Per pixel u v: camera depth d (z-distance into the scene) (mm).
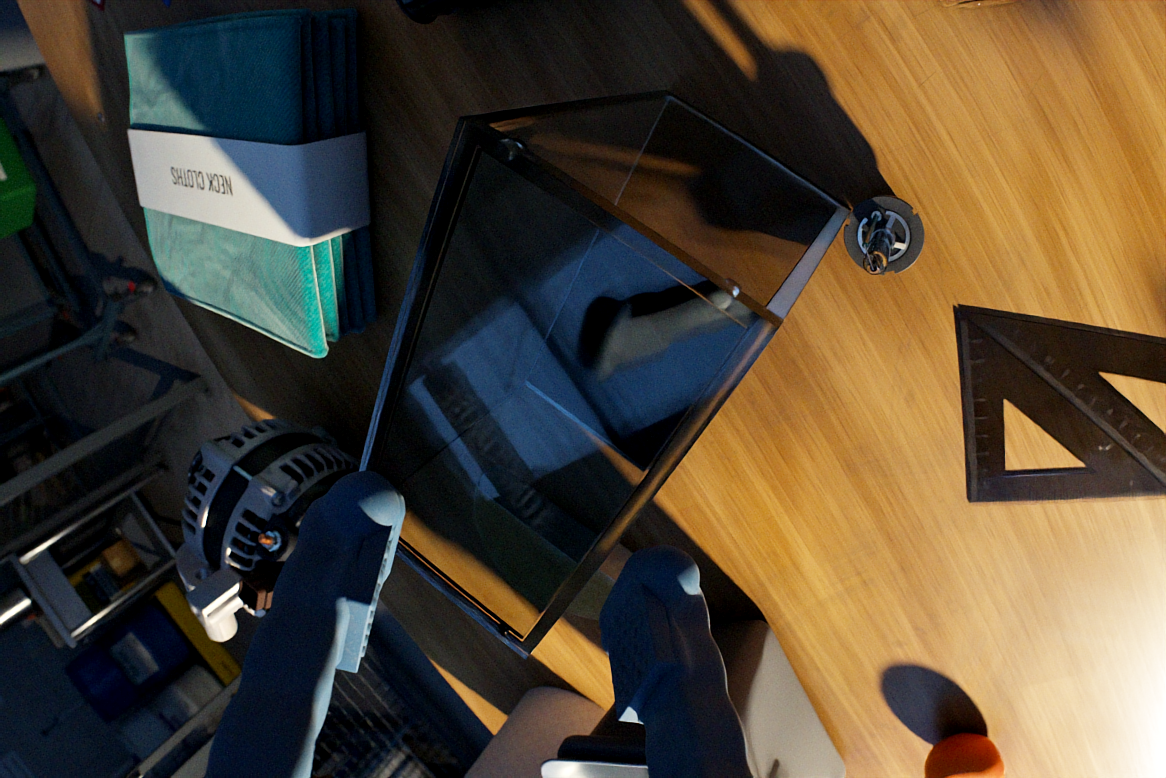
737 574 405
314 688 110
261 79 326
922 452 315
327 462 462
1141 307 237
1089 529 286
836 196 283
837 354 315
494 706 628
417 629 627
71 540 3180
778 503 368
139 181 424
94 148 558
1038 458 286
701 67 284
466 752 2734
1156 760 315
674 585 166
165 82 368
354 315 430
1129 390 252
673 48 286
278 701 104
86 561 3957
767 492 368
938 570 338
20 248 2459
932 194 262
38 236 2284
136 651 3538
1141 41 195
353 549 142
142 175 419
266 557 389
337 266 401
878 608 367
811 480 352
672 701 142
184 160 386
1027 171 239
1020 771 368
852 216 256
